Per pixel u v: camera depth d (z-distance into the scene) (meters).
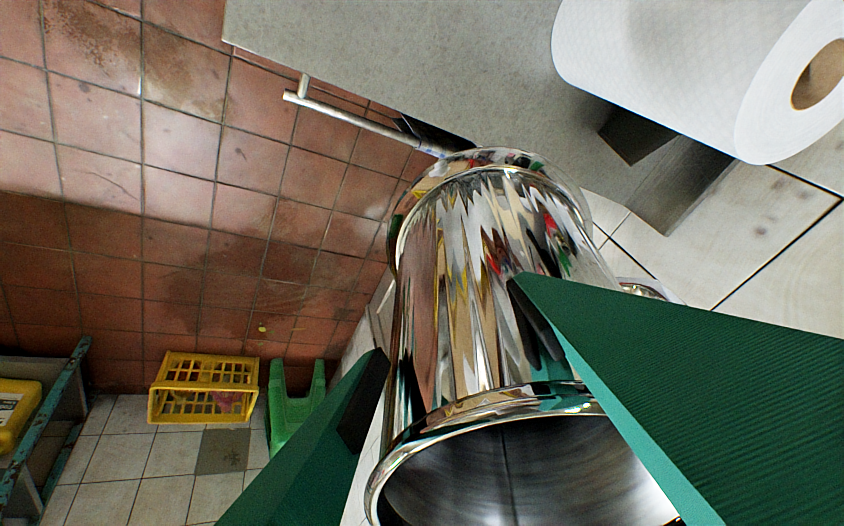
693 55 0.235
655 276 0.537
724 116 0.228
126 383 1.635
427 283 0.101
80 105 0.934
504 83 0.397
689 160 0.497
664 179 0.524
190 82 0.964
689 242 0.502
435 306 0.090
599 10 0.311
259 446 1.751
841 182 0.376
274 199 1.248
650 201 0.538
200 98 0.994
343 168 1.241
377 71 0.356
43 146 0.969
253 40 0.313
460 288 0.089
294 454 0.052
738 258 0.448
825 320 0.370
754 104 0.217
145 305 1.389
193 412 1.663
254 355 1.739
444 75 0.375
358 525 1.354
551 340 0.052
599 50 0.315
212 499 1.511
